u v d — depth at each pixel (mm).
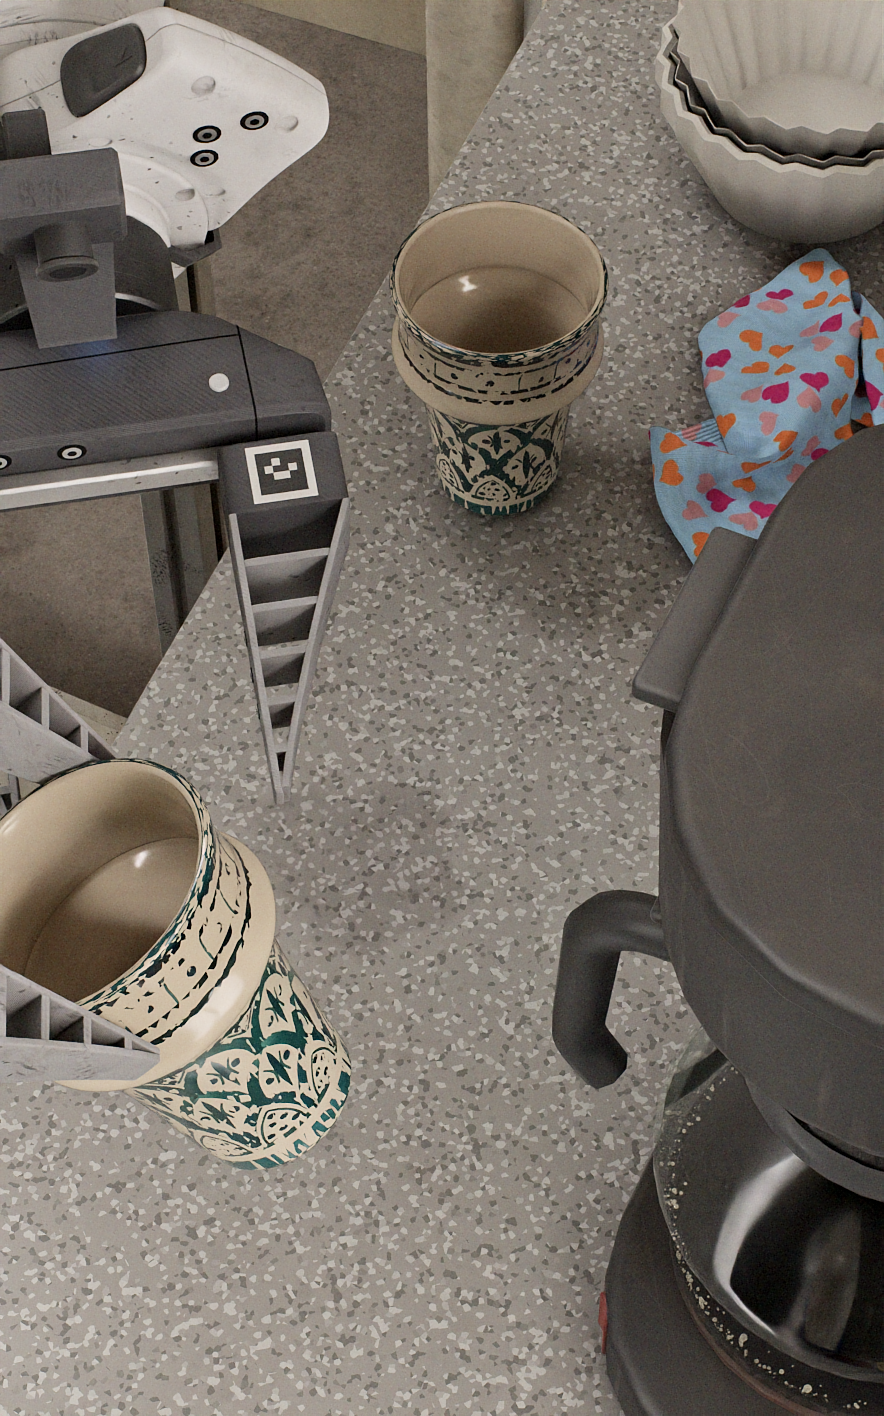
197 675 1168
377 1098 1063
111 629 2324
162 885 845
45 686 823
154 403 889
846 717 761
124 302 897
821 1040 760
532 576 1196
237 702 1161
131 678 2297
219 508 1839
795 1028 764
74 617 2331
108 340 898
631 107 1346
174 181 917
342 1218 1037
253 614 872
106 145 897
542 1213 1038
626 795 1136
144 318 902
